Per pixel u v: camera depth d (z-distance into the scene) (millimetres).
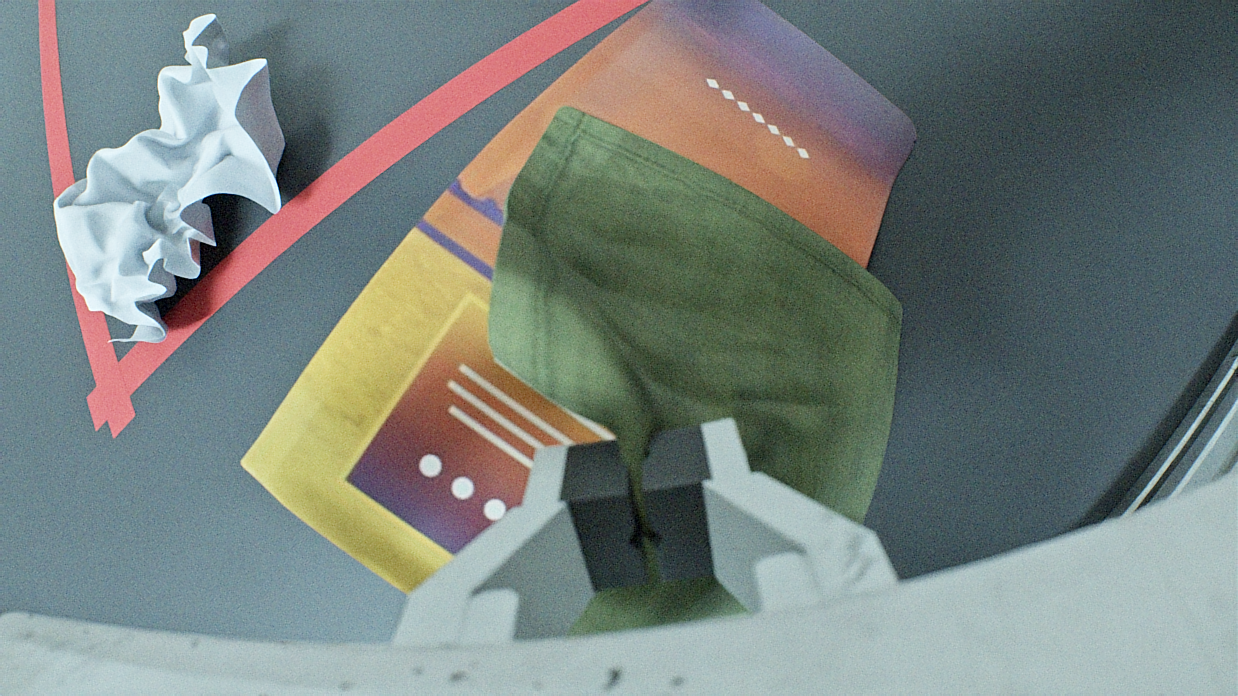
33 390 241
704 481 76
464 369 147
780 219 182
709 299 158
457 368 147
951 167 221
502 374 149
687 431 88
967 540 192
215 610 209
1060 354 201
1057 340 203
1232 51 222
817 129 217
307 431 134
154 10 291
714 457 81
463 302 148
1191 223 206
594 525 79
